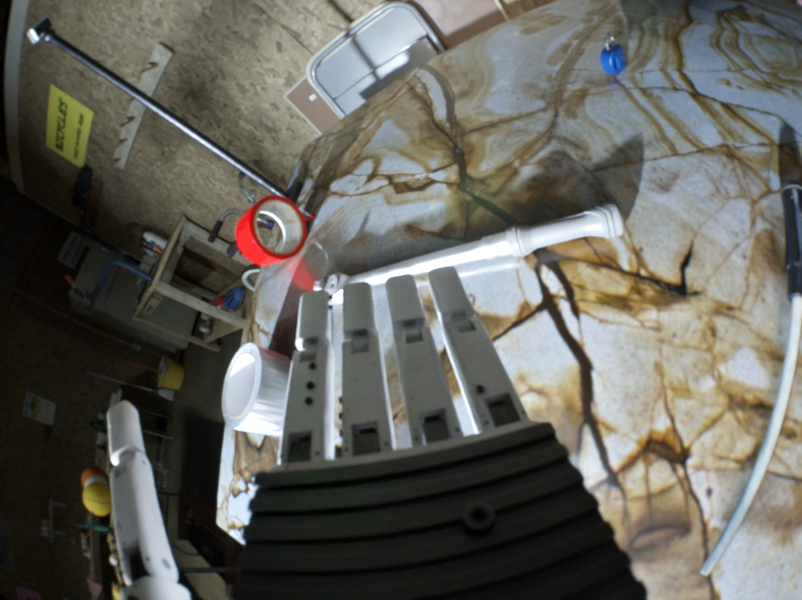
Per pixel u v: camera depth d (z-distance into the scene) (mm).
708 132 157
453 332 114
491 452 62
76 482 1881
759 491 74
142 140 1134
